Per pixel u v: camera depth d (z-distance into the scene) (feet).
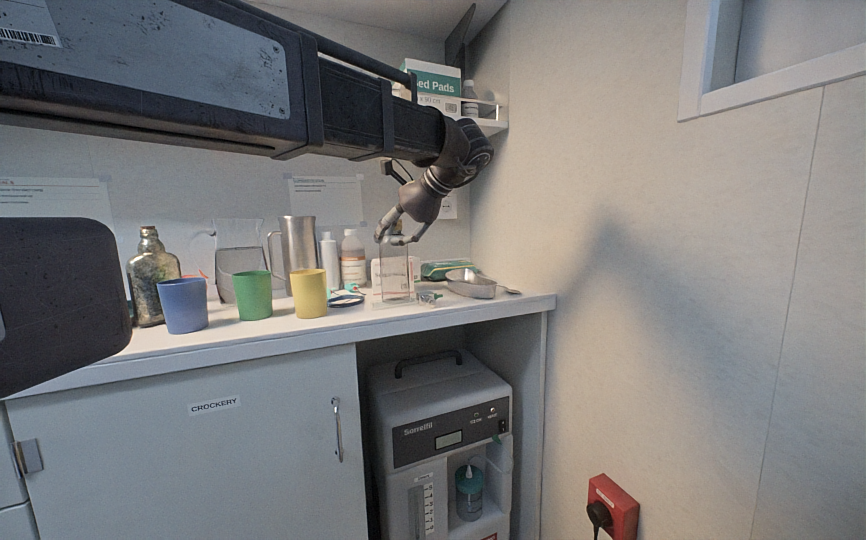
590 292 2.220
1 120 0.667
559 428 2.629
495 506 3.061
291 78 0.870
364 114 1.081
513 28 2.770
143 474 1.646
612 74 1.934
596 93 2.048
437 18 2.995
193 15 0.701
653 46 1.699
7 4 0.524
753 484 1.447
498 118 2.879
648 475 1.923
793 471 1.318
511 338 3.057
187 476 1.725
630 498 2.024
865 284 1.107
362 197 3.293
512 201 2.985
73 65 0.582
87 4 0.587
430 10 2.878
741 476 1.487
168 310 1.829
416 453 2.506
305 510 2.009
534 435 2.839
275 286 3.057
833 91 1.139
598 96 2.036
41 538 1.523
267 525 1.930
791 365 1.298
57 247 0.548
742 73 1.578
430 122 1.355
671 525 1.816
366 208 3.324
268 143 0.913
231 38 0.757
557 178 2.426
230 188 2.842
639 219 1.848
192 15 0.700
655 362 1.827
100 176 2.496
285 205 3.030
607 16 1.934
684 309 1.660
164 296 1.811
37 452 1.469
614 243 2.013
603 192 2.059
